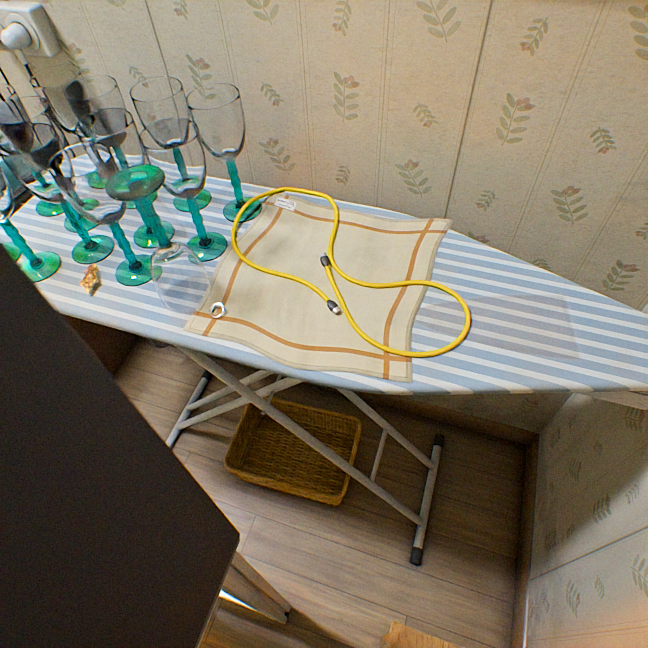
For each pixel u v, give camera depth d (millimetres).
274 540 1272
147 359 1649
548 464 1210
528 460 1353
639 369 583
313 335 632
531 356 600
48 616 233
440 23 618
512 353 604
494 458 1389
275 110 802
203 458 1421
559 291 665
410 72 680
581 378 578
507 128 699
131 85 858
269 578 1216
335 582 1205
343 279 692
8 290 169
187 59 779
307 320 648
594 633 763
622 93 613
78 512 237
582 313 640
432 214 868
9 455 187
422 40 642
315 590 1196
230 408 1160
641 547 690
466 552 1237
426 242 734
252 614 1168
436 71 668
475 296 665
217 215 793
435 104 706
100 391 233
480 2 585
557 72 619
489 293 667
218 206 807
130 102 889
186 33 744
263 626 1151
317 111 778
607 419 920
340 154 830
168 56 786
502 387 577
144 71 825
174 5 714
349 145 810
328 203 802
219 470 1396
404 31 640
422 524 1259
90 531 251
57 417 208
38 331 187
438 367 595
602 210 752
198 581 431
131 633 325
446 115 713
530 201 782
